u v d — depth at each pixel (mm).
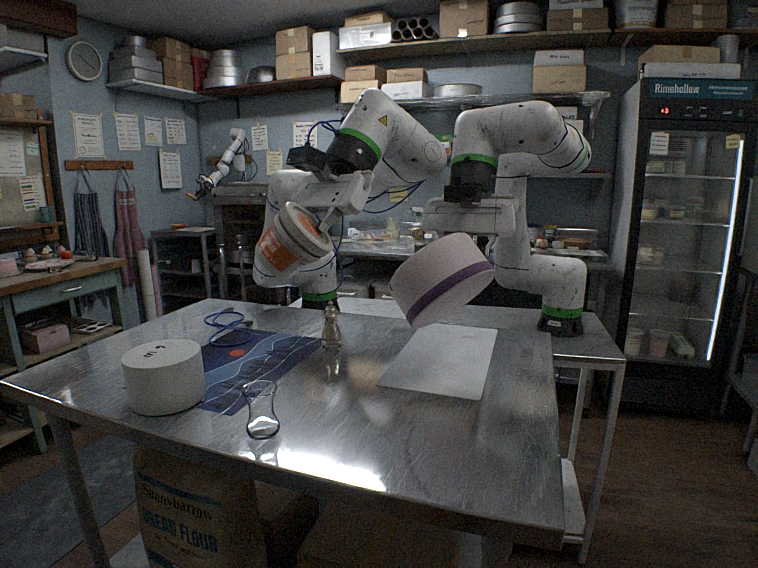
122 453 2063
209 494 916
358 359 1047
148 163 3179
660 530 1531
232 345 1127
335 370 987
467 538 1241
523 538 535
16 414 2086
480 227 895
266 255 760
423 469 643
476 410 808
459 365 999
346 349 1108
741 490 1686
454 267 792
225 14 2719
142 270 2602
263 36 3219
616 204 2561
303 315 1384
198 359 835
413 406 827
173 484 951
